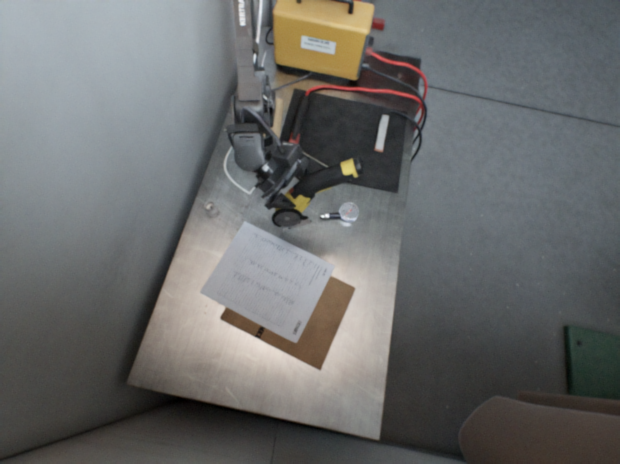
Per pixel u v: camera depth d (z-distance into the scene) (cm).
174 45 75.4
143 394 99.5
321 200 104.0
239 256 95.6
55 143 49.0
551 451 72.1
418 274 176.8
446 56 236.2
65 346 60.6
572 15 261.7
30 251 48.7
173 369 84.1
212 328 88.2
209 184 103.3
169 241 94.8
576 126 221.1
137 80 64.9
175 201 93.1
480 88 227.4
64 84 48.4
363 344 89.4
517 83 231.4
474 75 231.4
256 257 95.5
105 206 63.4
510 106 223.4
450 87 225.9
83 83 51.8
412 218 188.4
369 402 84.4
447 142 209.2
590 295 179.1
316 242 98.9
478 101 223.1
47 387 58.3
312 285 93.4
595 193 203.0
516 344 167.1
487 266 181.1
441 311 170.5
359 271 96.6
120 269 73.1
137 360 84.3
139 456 66.1
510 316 172.1
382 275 96.6
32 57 42.7
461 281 177.0
